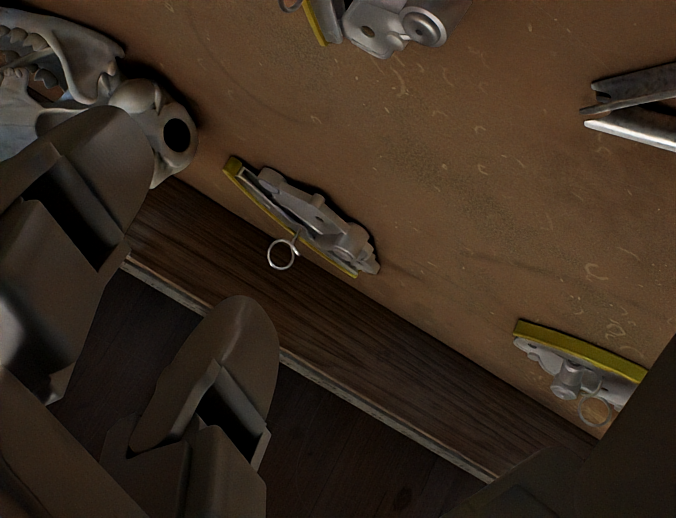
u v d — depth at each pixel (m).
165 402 0.167
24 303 0.115
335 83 0.316
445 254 0.415
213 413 0.178
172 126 0.419
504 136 0.292
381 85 0.301
